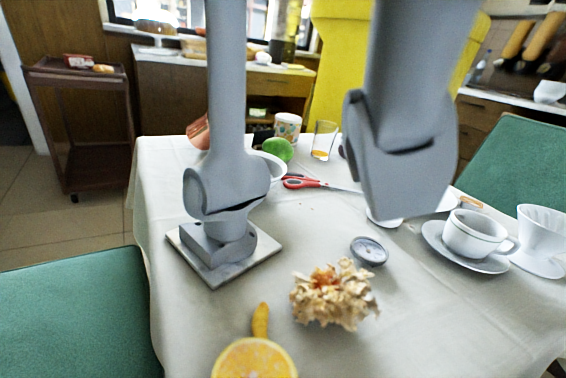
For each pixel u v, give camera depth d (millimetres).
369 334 335
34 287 609
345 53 1412
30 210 1534
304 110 2197
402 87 195
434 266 464
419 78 187
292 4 1886
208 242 381
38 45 1754
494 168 1065
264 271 400
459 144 2156
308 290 326
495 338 356
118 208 1661
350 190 642
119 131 2216
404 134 227
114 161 1901
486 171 1091
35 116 1936
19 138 2266
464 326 366
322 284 332
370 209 275
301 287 332
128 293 635
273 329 323
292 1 1877
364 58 1346
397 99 203
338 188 643
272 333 318
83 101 2005
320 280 333
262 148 742
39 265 668
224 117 315
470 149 2089
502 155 1042
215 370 239
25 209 1536
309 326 333
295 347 308
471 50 1530
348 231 516
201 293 352
